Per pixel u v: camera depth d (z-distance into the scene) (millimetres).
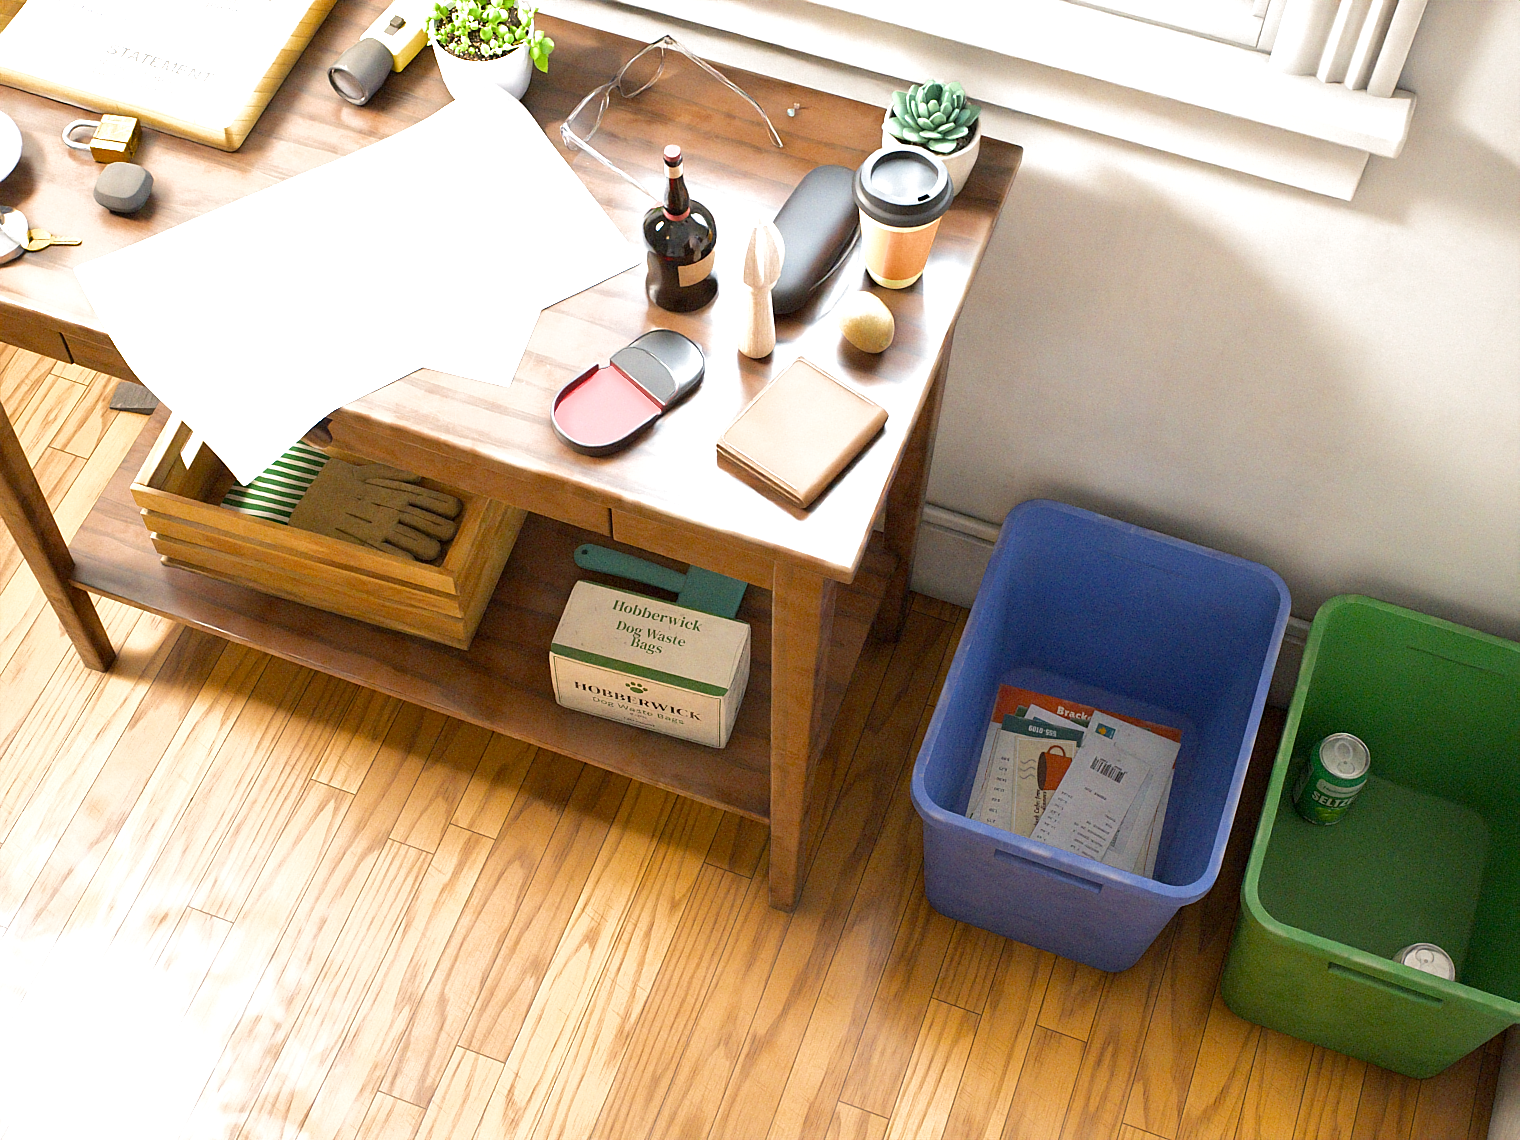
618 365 1717
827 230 1757
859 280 1780
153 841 2372
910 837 2383
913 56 1838
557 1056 2246
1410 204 1795
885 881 2354
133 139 1839
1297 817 2397
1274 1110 2222
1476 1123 2216
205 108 1866
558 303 1764
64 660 2493
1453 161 1741
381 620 2285
